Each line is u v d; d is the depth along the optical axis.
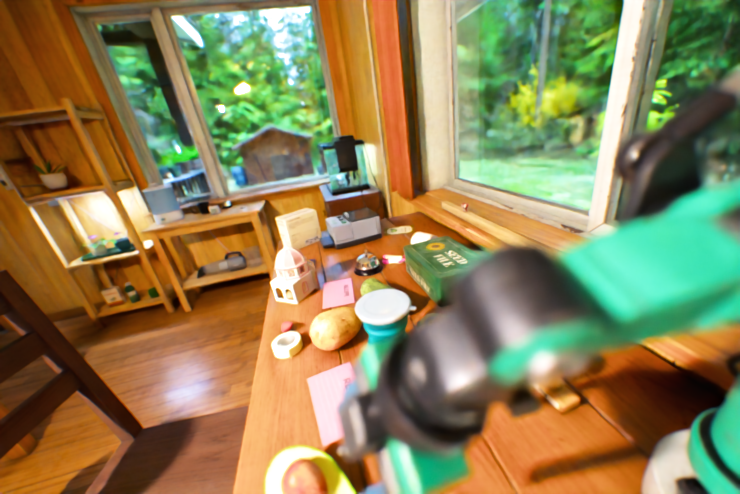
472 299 0.102
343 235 0.996
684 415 0.359
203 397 1.455
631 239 0.105
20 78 1.856
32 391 1.665
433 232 1.042
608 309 0.095
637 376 0.416
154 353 1.835
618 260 0.101
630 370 0.426
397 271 0.807
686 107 0.139
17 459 1.276
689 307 0.096
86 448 1.280
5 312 0.585
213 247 2.516
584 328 0.083
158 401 1.470
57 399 0.630
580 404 0.389
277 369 0.525
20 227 2.135
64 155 2.048
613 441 0.343
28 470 1.220
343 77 2.292
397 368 0.143
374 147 1.972
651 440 0.339
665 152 0.130
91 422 1.406
